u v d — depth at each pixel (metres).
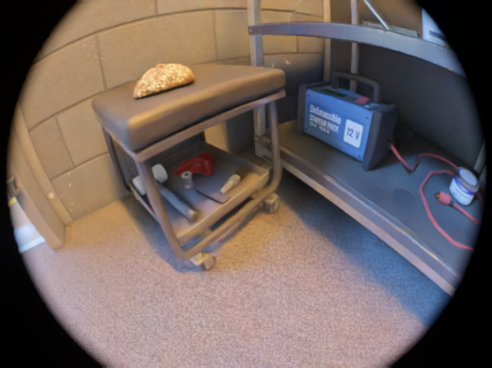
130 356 0.285
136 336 0.333
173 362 0.294
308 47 0.877
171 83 0.308
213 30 0.627
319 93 0.518
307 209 0.650
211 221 0.475
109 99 0.359
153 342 0.328
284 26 0.386
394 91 0.711
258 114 0.617
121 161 0.669
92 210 0.668
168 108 0.266
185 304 0.419
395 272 0.421
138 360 0.281
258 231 0.596
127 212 0.674
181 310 0.406
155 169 0.584
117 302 0.401
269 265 0.503
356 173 0.472
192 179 0.626
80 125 0.523
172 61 0.610
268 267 0.499
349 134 0.481
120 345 0.303
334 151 0.556
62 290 0.385
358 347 0.290
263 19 0.693
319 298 0.413
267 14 0.688
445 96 0.500
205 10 0.570
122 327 0.345
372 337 0.299
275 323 0.376
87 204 0.646
